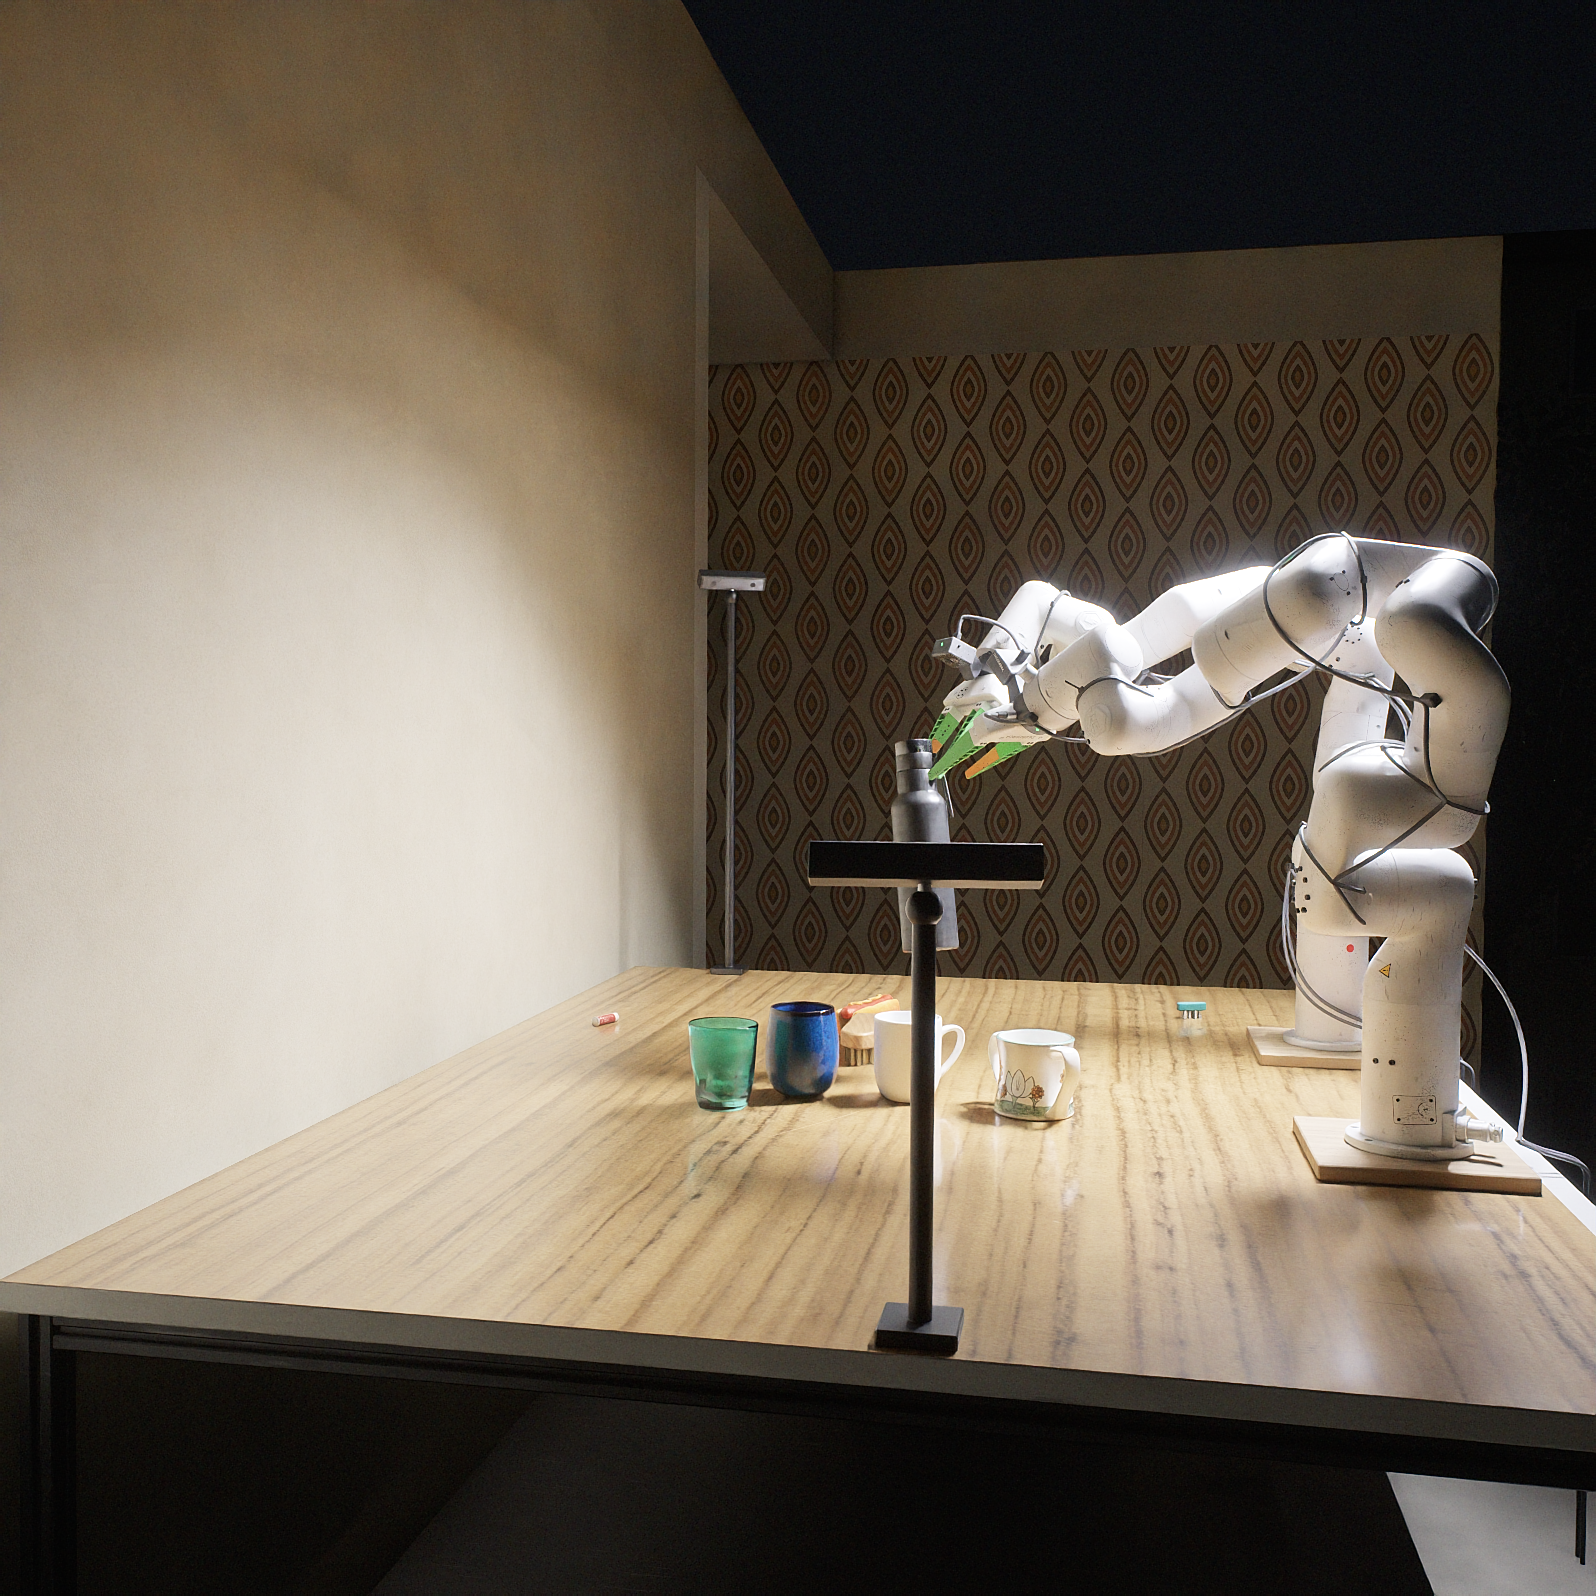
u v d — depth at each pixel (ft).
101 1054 4.810
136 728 4.958
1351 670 6.981
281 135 5.781
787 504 17.765
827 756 17.790
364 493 6.462
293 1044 5.957
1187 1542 6.416
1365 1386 3.513
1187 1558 6.292
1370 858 5.068
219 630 5.415
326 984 6.204
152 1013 5.065
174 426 5.138
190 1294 4.035
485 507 7.730
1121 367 16.996
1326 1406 3.489
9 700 4.382
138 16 4.927
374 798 6.590
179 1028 5.215
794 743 17.858
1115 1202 4.881
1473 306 16.289
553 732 8.740
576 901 9.170
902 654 17.579
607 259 9.570
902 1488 6.851
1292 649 5.138
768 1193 4.948
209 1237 4.489
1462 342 16.323
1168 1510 6.678
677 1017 8.018
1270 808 16.875
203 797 5.333
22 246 4.413
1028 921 17.424
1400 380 16.453
